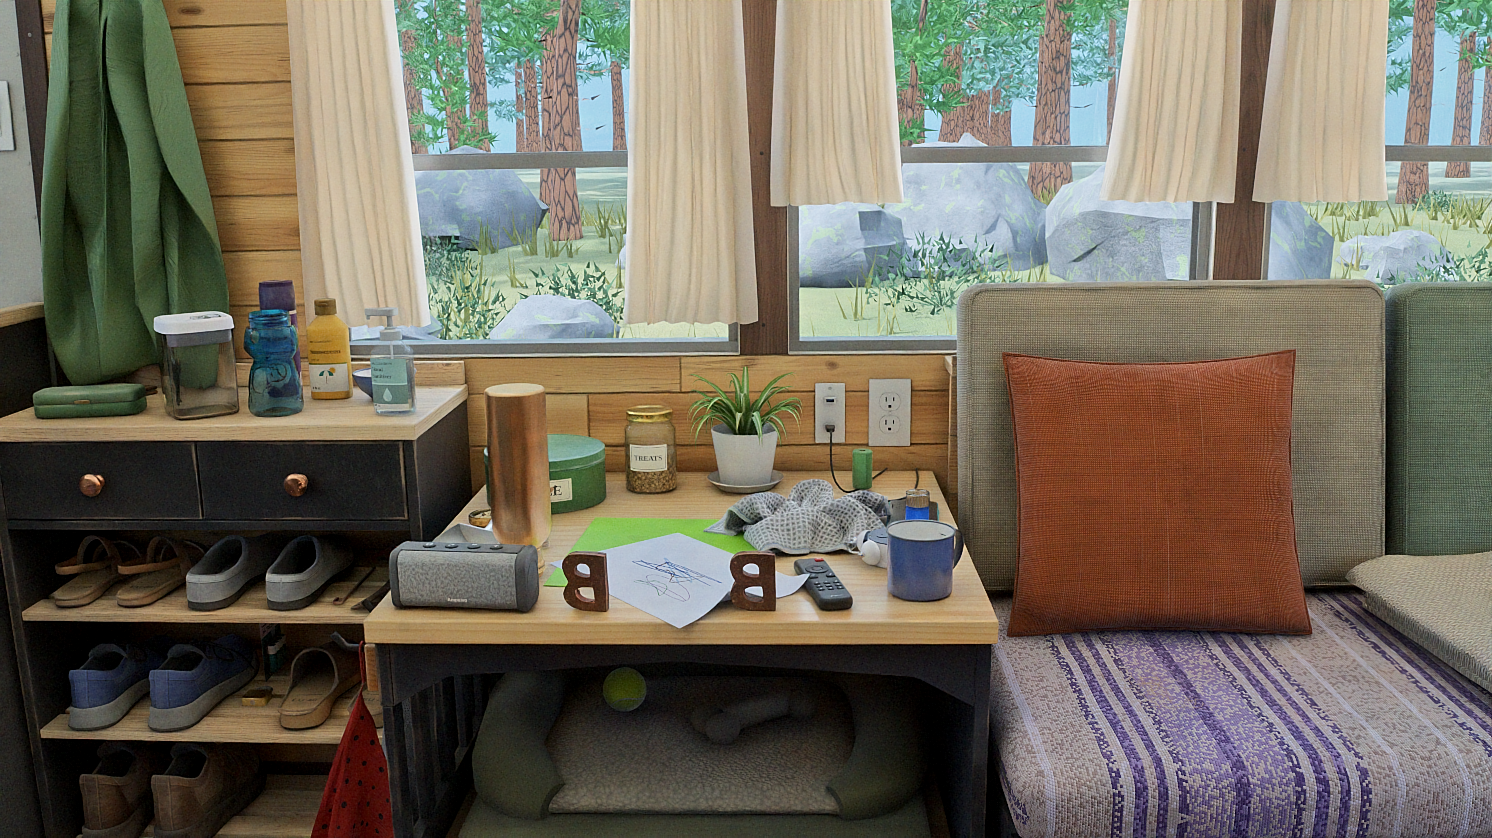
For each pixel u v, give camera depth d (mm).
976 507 1914
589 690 2015
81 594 1944
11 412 2040
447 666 1519
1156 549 1740
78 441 1852
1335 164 1986
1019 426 1828
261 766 2240
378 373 1867
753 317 2078
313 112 2003
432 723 1938
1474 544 1879
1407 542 1896
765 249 2076
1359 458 1881
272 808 2161
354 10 1955
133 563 2001
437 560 1499
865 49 1970
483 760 1737
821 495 1814
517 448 1564
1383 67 1935
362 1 1972
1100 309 1891
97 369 2092
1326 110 1976
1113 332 1887
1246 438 1749
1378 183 1990
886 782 1690
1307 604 1871
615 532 1813
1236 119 1969
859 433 2137
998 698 1622
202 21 2029
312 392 2014
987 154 2079
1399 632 1755
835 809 1683
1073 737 1483
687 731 1855
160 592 1978
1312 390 1881
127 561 1987
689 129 2009
